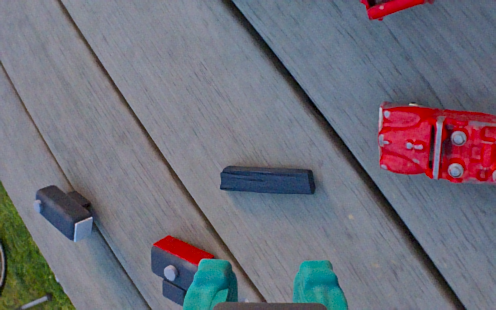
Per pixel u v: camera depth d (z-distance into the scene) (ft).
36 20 1.499
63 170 1.602
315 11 0.958
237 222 1.211
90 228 1.486
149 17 1.211
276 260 1.170
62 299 6.627
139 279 1.505
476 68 0.809
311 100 1.074
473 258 0.892
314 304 0.386
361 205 1.006
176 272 1.244
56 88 1.515
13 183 1.843
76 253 1.687
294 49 1.006
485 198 0.853
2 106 1.755
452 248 0.913
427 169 0.800
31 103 1.624
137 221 1.436
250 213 1.180
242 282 1.257
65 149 1.564
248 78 1.088
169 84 1.227
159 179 1.334
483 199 0.856
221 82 1.133
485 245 0.872
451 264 0.921
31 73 1.582
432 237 0.932
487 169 0.727
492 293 0.883
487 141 0.720
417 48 0.861
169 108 1.247
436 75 0.854
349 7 0.915
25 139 1.704
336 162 1.015
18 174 1.799
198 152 1.227
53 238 1.758
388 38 0.888
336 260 1.073
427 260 0.987
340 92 0.972
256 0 1.027
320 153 1.032
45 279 6.790
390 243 0.988
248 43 1.066
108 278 1.607
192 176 1.259
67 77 1.467
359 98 0.952
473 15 0.788
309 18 0.969
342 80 0.963
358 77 0.942
